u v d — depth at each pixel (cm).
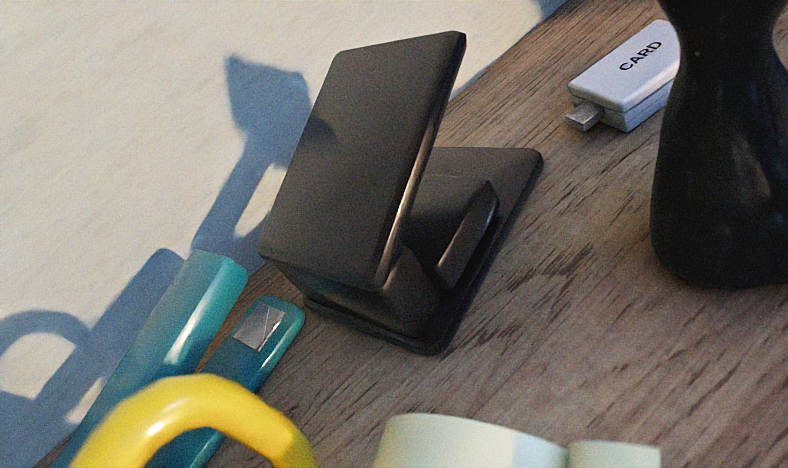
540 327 15.8
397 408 16.2
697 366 12.8
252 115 23.2
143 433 8.8
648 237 16.2
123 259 22.4
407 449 9.4
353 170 17.0
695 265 13.3
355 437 16.2
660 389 12.9
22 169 19.1
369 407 16.8
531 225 19.1
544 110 23.8
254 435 10.6
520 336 16.0
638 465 7.3
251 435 10.6
